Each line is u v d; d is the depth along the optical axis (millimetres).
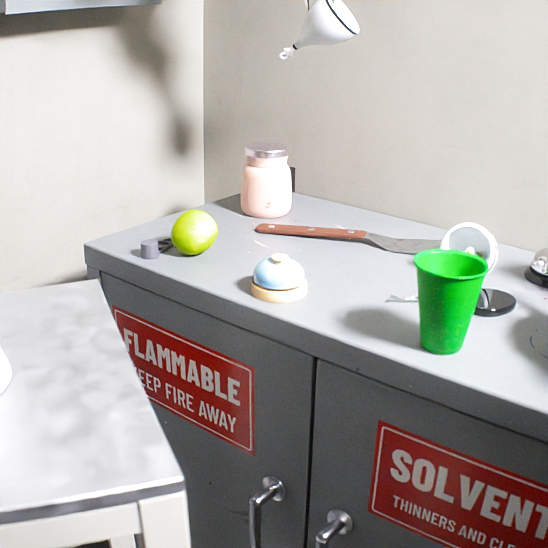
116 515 502
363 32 1172
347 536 900
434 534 800
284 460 933
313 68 1262
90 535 500
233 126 1430
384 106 1194
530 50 994
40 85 1132
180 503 519
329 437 865
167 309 995
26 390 613
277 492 958
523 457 691
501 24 1010
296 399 882
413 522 816
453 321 741
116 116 1289
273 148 1186
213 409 997
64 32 1138
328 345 817
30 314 763
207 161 1508
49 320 750
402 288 941
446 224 1187
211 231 1018
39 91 1134
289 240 1111
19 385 621
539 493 688
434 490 781
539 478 684
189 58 1396
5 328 728
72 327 737
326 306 884
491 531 743
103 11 1190
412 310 877
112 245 1076
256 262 1020
